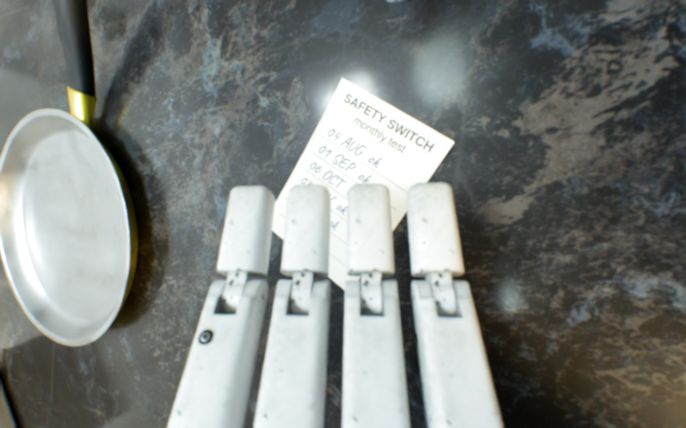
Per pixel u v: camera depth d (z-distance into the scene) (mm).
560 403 138
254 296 80
